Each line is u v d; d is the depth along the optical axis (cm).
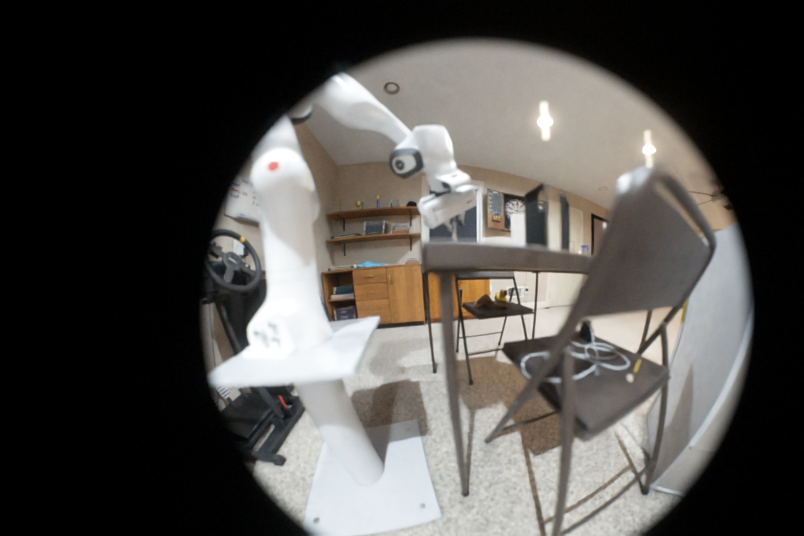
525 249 22.7
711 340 24.5
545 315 261.8
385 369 112.7
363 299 183.9
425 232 225.9
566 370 21.6
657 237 12.5
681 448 22.6
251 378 13.3
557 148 159.3
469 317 244.6
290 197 16.5
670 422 34.1
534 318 128.7
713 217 163.5
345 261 200.6
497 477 44.7
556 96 81.8
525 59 50.9
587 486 35.9
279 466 29.7
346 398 34.9
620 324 204.6
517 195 243.1
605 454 45.7
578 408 23.4
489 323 224.5
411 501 34.1
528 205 37.4
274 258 19.4
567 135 131.5
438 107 102.9
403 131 32.9
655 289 19.1
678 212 10.7
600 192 253.0
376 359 126.0
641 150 113.1
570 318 17.4
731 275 17.5
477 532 27.0
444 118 119.0
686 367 35.3
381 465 42.9
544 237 34.2
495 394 90.7
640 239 12.3
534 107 100.1
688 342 37.4
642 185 8.2
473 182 226.5
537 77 65.8
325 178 139.7
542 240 35.0
